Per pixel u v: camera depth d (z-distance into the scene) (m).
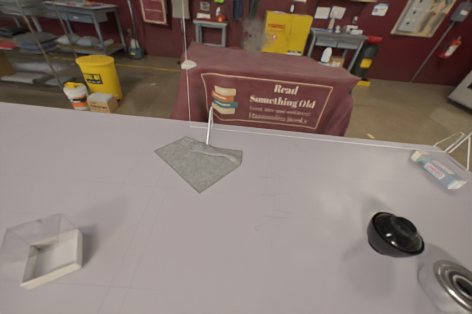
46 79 3.165
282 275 0.441
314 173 0.706
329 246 0.502
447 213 0.620
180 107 2.207
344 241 0.516
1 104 0.869
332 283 0.437
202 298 0.395
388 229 0.453
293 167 0.721
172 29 4.298
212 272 0.433
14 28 3.990
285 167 0.717
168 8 4.054
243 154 0.752
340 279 0.445
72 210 0.516
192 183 0.619
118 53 4.573
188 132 0.831
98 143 0.728
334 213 0.581
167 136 0.797
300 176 0.688
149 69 3.936
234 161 0.708
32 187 0.559
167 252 0.457
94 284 0.398
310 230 0.532
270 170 0.698
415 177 0.738
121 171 0.634
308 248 0.494
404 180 0.720
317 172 0.712
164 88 3.298
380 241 0.456
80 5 3.518
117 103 2.663
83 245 0.452
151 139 0.773
